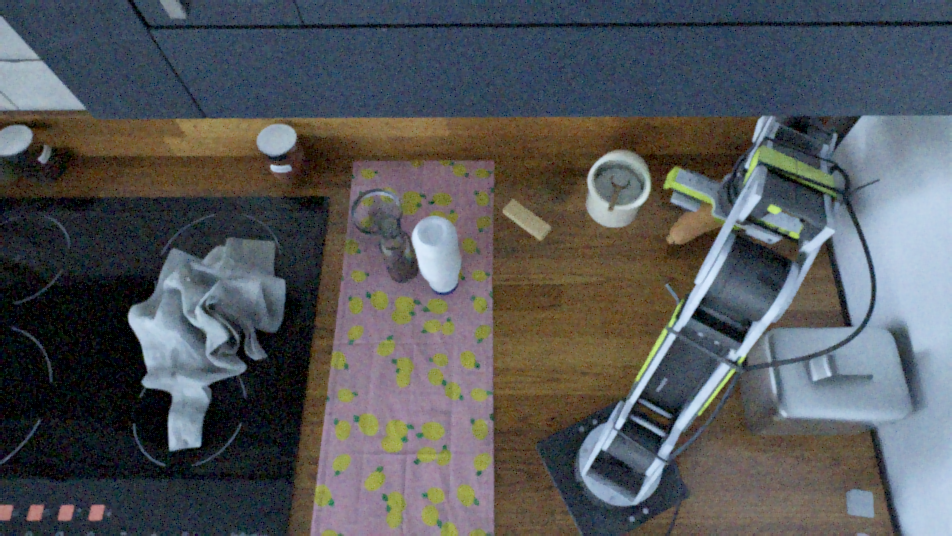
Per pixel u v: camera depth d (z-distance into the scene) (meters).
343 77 0.395
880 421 0.748
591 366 0.881
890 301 0.817
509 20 0.353
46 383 0.873
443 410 0.857
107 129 0.966
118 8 0.346
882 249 0.834
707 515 0.801
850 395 0.746
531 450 0.835
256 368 0.879
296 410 0.855
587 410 0.856
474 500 0.810
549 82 0.399
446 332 0.902
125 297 0.924
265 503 0.807
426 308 0.917
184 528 0.796
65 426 0.849
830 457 0.829
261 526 0.796
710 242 0.958
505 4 0.343
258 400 0.861
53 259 0.950
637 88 0.404
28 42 0.368
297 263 0.944
